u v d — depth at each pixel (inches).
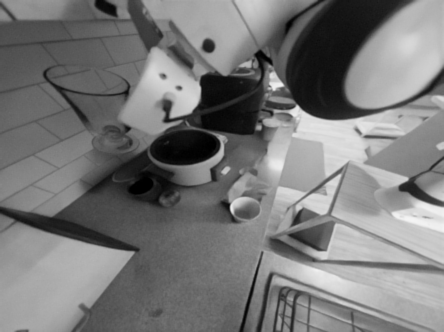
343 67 3.30
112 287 13.70
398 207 19.73
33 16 4.69
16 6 4.37
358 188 23.65
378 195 22.13
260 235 17.31
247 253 15.97
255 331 12.05
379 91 3.57
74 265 11.32
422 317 12.90
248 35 5.15
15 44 11.51
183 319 12.40
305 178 66.33
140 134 25.41
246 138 30.79
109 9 5.06
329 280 14.53
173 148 23.14
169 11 4.77
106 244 12.73
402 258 45.28
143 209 19.15
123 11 6.72
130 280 14.09
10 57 11.53
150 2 7.59
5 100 12.06
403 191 19.16
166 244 16.36
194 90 6.07
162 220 18.22
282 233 37.75
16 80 12.17
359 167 27.01
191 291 13.66
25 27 11.63
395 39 2.81
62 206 18.74
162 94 5.02
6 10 4.30
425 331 12.23
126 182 22.07
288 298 13.41
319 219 22.87
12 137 13.09
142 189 20.19
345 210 20.87
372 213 20.67
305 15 4.63
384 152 63.82
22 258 10.12
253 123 27.63
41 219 12.89
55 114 15.01
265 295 13.62
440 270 17.89
